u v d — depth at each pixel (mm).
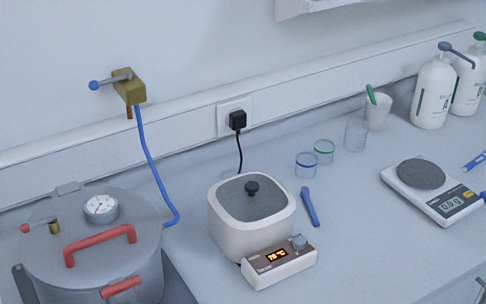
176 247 1141
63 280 826
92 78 1087
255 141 1399
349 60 1356
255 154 1379
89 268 837
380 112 1411
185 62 1178
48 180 1105
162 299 985
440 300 1157
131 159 1184
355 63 1372
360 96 1510
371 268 1104
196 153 1320
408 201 1255
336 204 1245
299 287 1066
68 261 827
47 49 1005
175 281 1016
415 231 1183
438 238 1168
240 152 1303
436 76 1380
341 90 1401
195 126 1223
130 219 918
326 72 1337
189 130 1221
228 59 1231
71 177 1130
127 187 1270
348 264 1111
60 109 1088
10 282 1061
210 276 1084
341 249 1142
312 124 1473
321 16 1298
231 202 1081
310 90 1344
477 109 1552
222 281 1075
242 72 1272
